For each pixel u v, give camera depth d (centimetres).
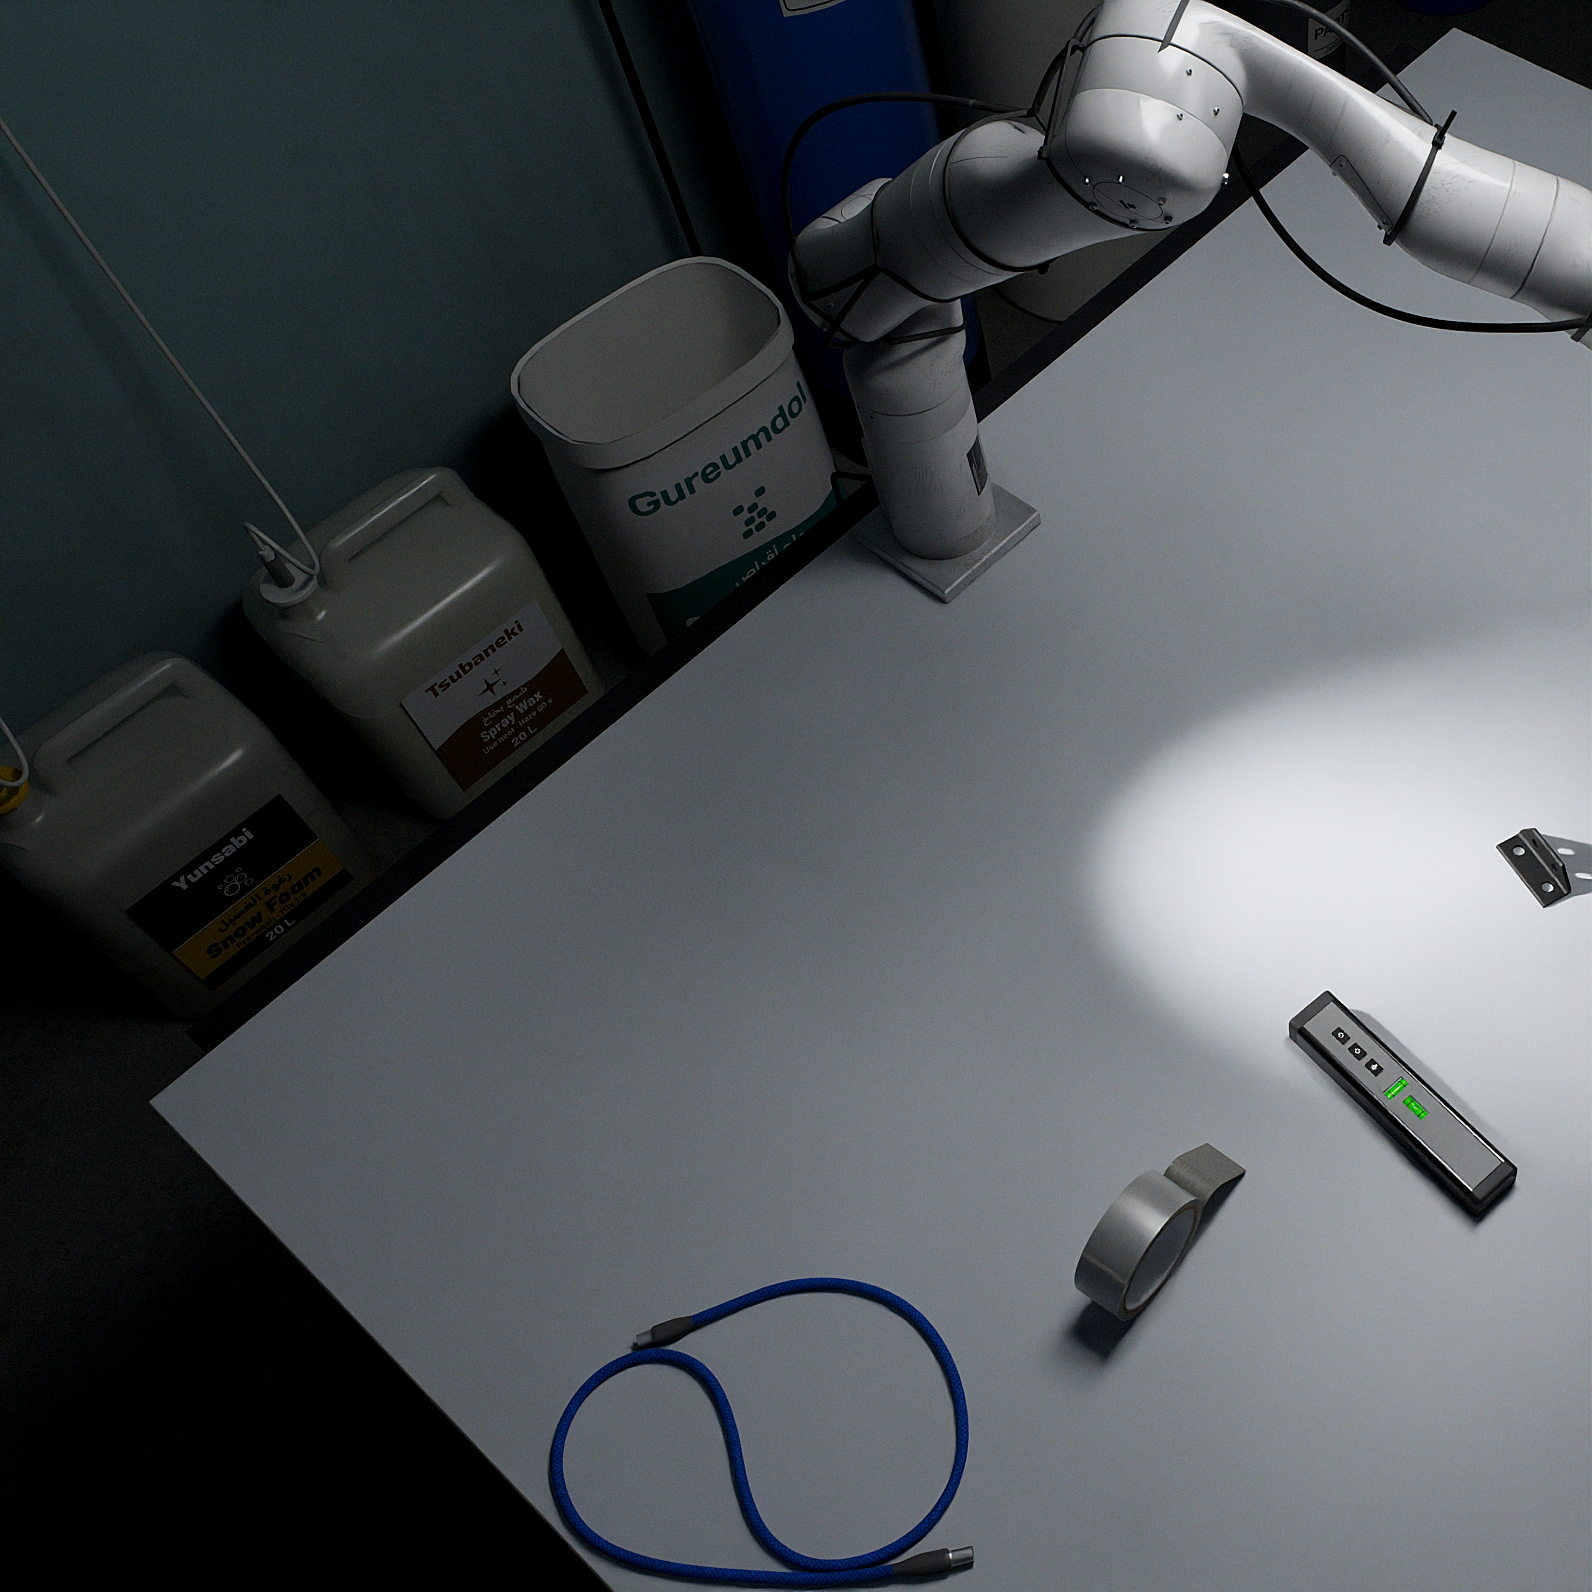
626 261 249.0
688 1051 136.9
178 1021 223.8
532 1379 124.4
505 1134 134.0
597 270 246.1
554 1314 126.7
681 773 150.4
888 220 121.9
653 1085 135.6
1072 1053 135.4
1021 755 149.9
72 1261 208.0
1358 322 174.8
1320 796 146.5
